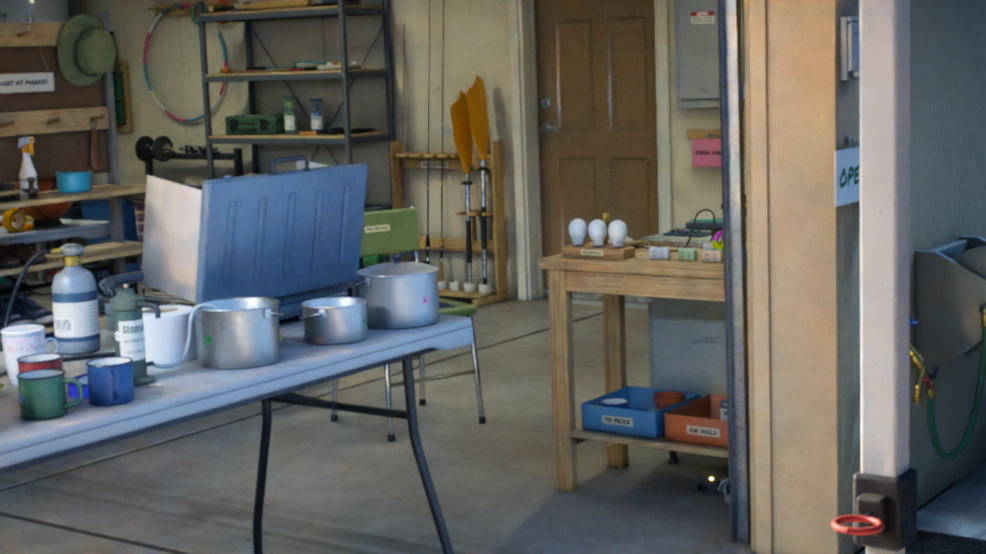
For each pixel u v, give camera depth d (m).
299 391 6.559
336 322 3.483
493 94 8.727
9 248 5.872
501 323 8.046
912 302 4.486
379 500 4.893
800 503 4.161
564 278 4.816
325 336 3.489
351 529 4.600
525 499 4.846
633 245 4.970
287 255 3.704
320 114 9.208
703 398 4.912
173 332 3.330
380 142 9.244
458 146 8.670
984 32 4.880
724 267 4.248
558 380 4.880
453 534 4.517
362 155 9.338
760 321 4.145
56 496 5.073
